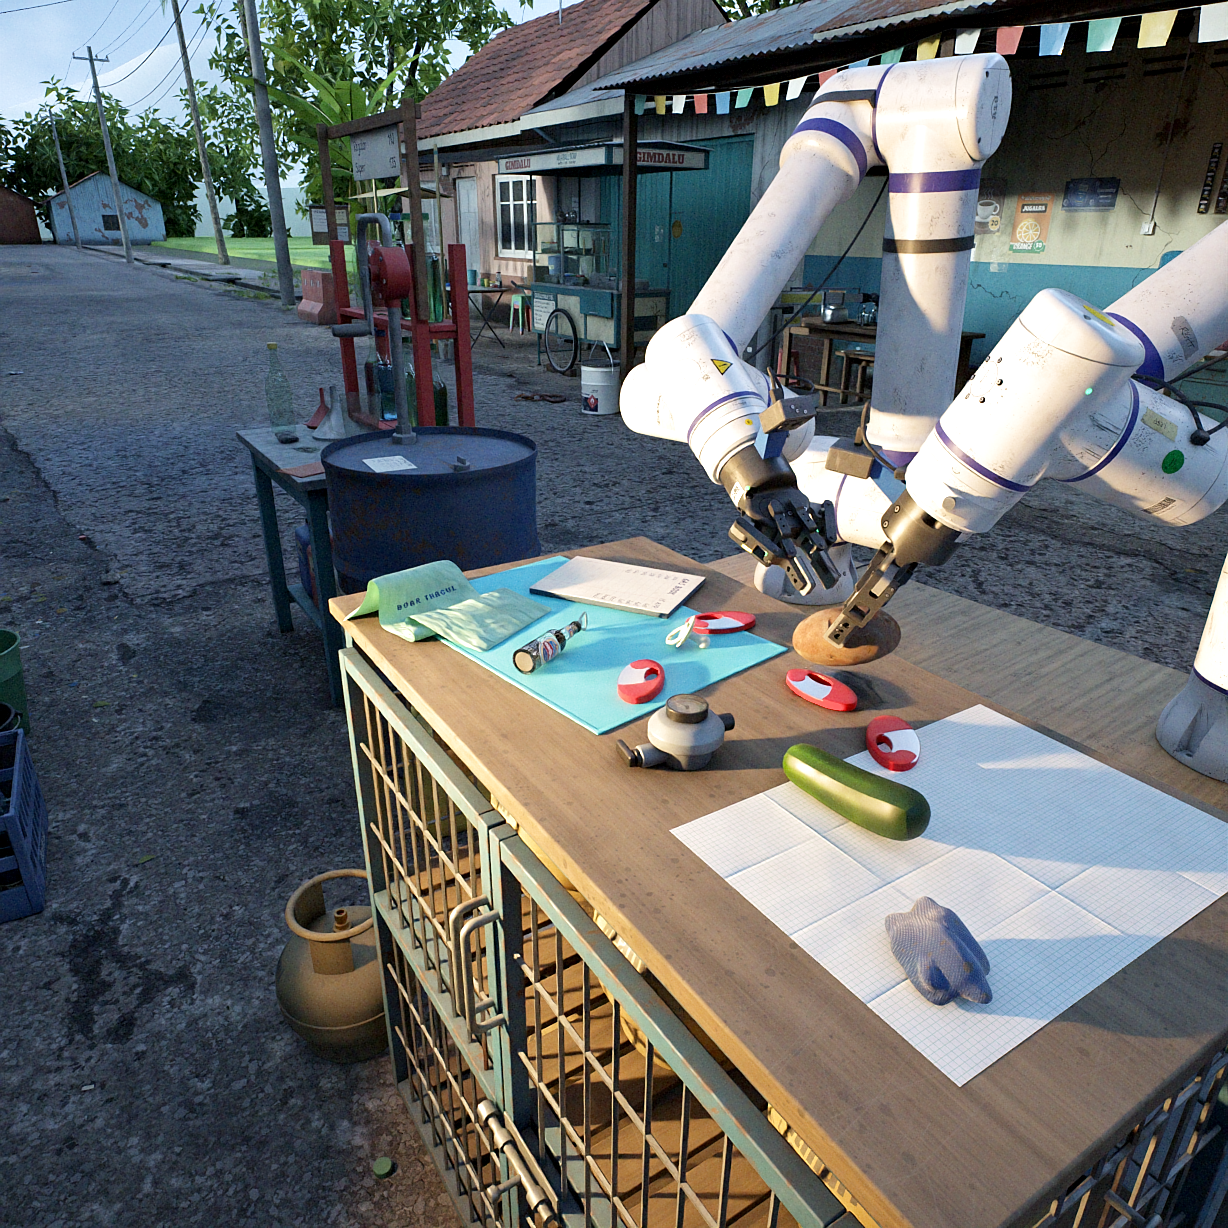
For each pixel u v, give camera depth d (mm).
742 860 734
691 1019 987
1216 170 5648
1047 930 663
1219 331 876
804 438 1176
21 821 1990
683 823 779
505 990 922
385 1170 1464
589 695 987
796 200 1289
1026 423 729
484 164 13600
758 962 632
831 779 778
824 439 1686
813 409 932
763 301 1267
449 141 13297
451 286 2637
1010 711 965
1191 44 5608
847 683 1020
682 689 1001
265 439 3037
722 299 1243
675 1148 984
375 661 1104
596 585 1265
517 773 849
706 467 1027
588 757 875
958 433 765
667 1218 914
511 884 872
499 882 867
